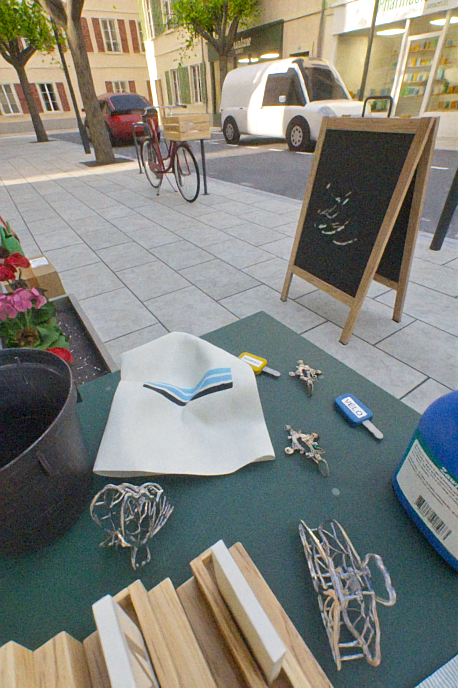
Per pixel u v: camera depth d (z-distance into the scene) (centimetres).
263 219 351.5
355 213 151.3
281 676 19.5
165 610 20.7
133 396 35.5
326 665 21.3
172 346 46.0
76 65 663.4
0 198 503.6
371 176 141.2
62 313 128.8
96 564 26.7
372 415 36.7
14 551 26.2
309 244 180.6
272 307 203.0
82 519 29.7
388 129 130.8
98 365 101.8
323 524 27.6
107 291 231.5
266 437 35.2
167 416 37.6
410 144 124.8
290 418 37.9
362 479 31.5
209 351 41.6
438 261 245.5
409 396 138.7
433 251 260.8
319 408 38.9
